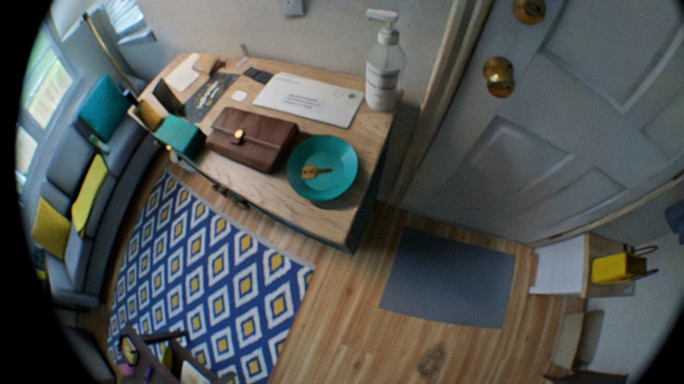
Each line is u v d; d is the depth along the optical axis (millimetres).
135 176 942
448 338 762
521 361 610
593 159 345
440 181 754
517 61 292
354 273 949
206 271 868
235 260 927
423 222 1089
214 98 438
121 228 868
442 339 762
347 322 819
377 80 343
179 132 334
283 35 437
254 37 464
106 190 662
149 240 883
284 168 348
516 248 992
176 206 1040
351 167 337
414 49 369
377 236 1049
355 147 373
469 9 252
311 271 939
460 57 334
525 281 882
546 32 220
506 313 798
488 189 678
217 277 862
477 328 775
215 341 660
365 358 719
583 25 168
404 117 545
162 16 438
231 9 391
